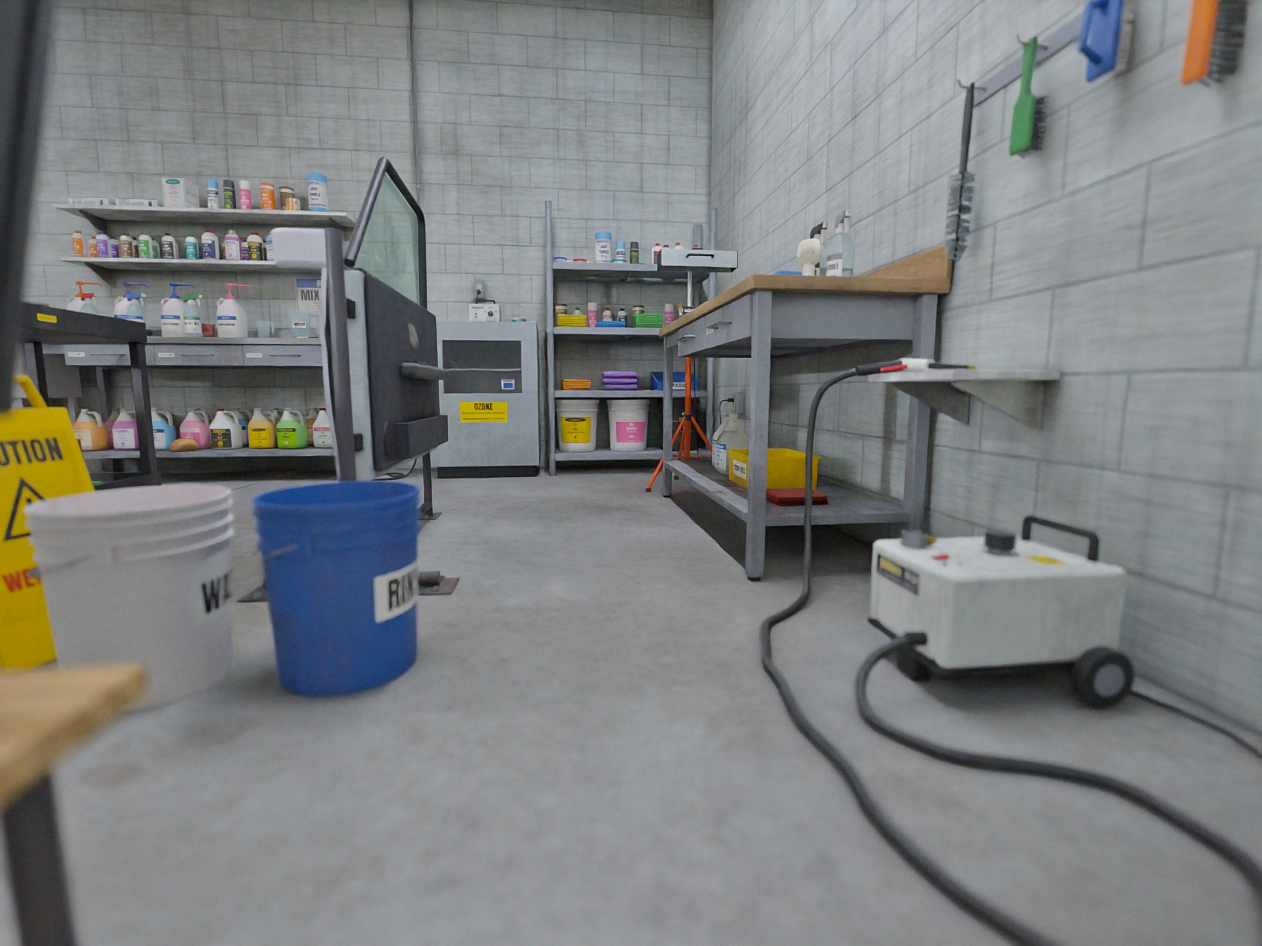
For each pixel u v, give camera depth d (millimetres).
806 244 1957
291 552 1027
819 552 2068
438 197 4081
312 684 1081
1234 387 987
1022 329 1440
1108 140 1205
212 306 3997
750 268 3434
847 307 1727
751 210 3400
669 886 668
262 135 3901
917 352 1739
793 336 1718
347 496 1307
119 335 2175
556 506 2900
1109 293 1210
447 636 1356
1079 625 1053
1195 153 1040
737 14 3593
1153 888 661
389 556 1111
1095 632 1059
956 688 1116
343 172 3989
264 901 646
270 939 601
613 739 954
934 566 1070
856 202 2221
